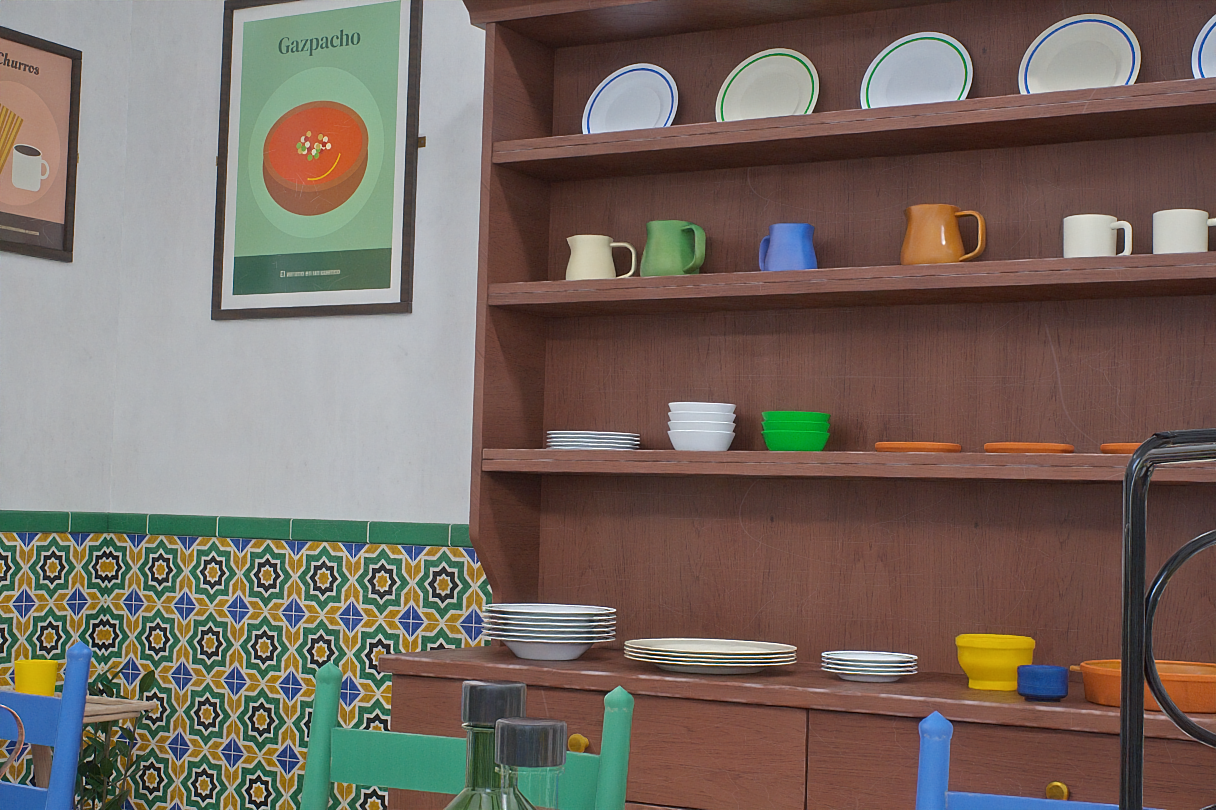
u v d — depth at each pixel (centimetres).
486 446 336.9
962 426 312.1
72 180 401.9
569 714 297.1
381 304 377.0
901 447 299.7
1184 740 249.5
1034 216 308.2
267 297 393.4
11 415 389.2
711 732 284.3
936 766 162.6
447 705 309.0
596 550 346.1
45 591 395.8
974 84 315.0
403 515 372.9
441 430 369.6
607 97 349.3
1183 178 296.4
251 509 392.9
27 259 393.2
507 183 343.4
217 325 401.0
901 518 316.4
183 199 408.4
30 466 393.6
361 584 375.8
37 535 393.9
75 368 404.8
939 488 313.4
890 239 320.8
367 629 374.3
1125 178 301.1
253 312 393.8
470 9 340.9
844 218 325.4
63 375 401.8
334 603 378.9
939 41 317.9
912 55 320.2
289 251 391.2
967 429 311.6
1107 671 258.5
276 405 391.3
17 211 389.8
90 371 408.6
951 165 316.1
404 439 374.1
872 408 320.4
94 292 409.7
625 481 343.9
